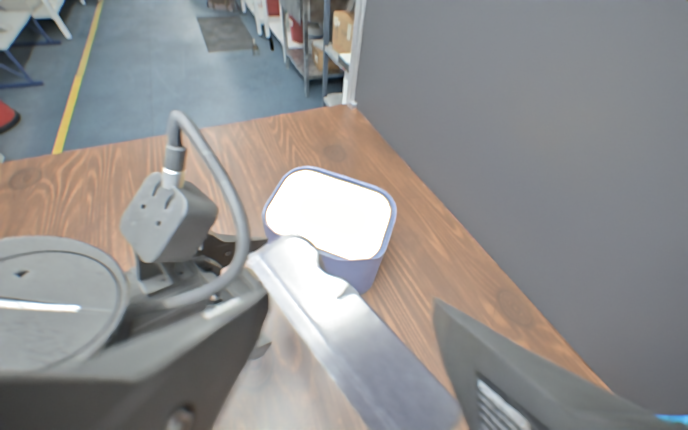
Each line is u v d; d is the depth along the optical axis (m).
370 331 0.082
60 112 2.049
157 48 2.929
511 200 0.444
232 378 0.076
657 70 0.260
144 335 0.170
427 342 0.409
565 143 0.349
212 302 0.208
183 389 0.057
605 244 0.342
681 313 0.297
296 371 0.367
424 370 0.076
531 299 0.467
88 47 2.776
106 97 2.238
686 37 0.239
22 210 0.483
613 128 0.302
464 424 0.348
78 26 3.084
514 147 0.412
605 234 0.339
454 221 0.574
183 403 0.058
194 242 0.167
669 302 0.303
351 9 2.207
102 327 0.111
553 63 0.334
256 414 0.333
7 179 0.523
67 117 2.018
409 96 0.595
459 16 0.429
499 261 0.506
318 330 0.082
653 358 0.333
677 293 0.295
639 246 0.312
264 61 2.996
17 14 2.428
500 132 0.426
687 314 0.293
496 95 0.413
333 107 0.825
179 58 2.830
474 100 0.451
